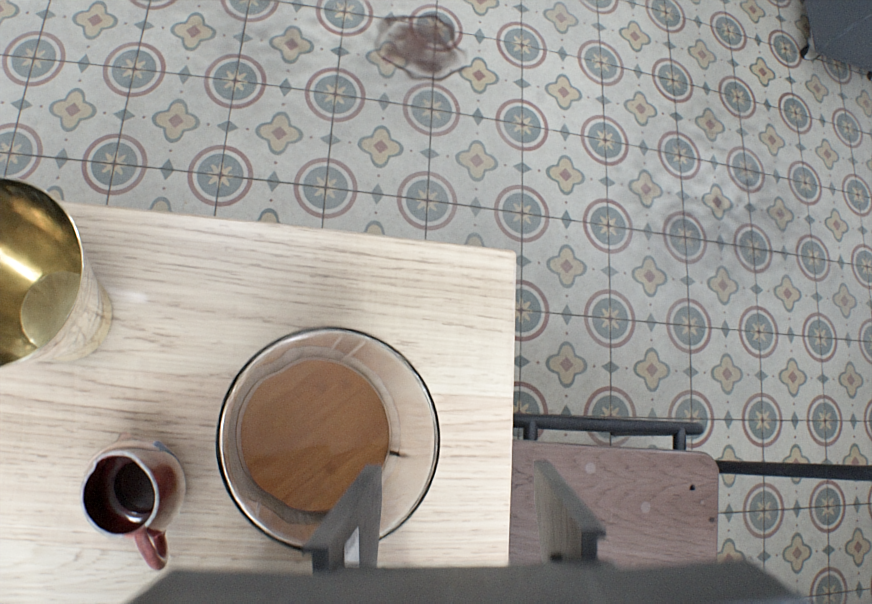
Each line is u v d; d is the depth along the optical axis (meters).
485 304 0.440
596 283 1.304
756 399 1.349
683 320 1.340
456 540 0.402
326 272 0.417
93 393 0.365
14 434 0.348
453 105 1.307
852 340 1.459
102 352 0.372
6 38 1.103
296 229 0.418
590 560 0.109
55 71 1.115
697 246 1.389
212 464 0.375
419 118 1.281
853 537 1.346
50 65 1.115
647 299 1.327
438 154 1.275
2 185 0.268
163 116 1.151
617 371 1.275
